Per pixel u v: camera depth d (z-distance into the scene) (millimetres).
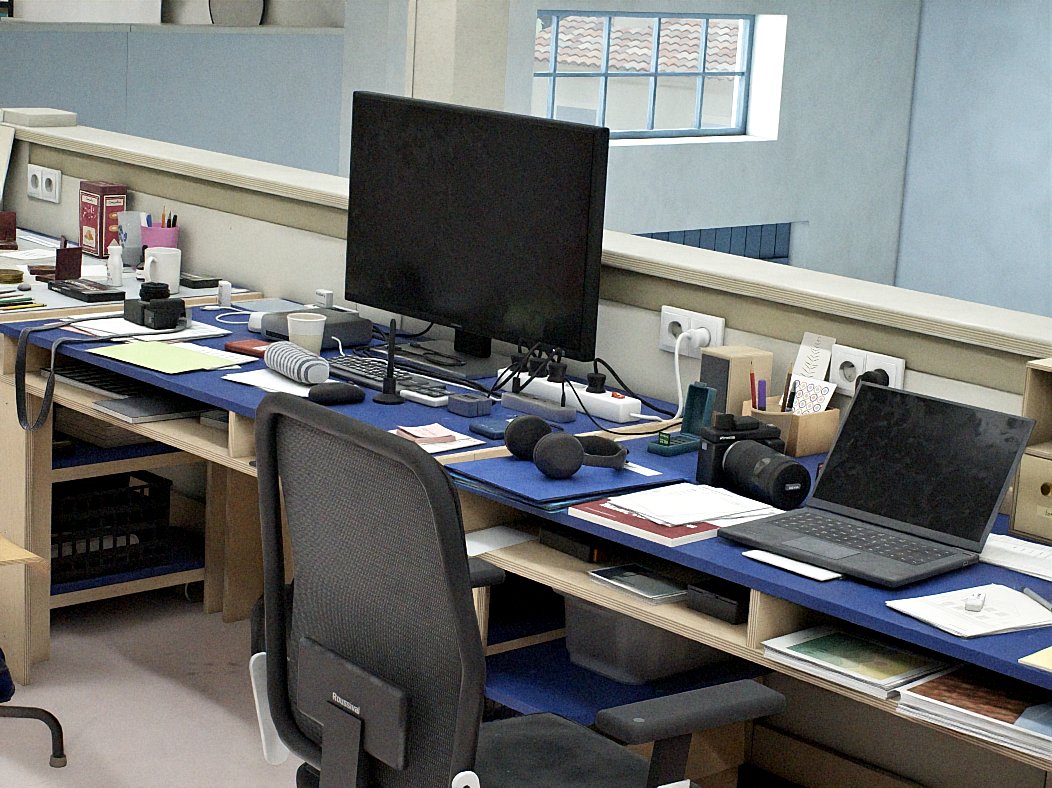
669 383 4168
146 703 4570
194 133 11159
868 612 2933
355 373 4189
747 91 14359
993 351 3625
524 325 4258
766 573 3084
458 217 4368
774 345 3965
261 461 2769
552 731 3070
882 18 14732
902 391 3364
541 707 3479
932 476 3266
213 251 5229
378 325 4770
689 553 3161
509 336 4296
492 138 4270
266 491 2786
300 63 11526
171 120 11049
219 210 5205
